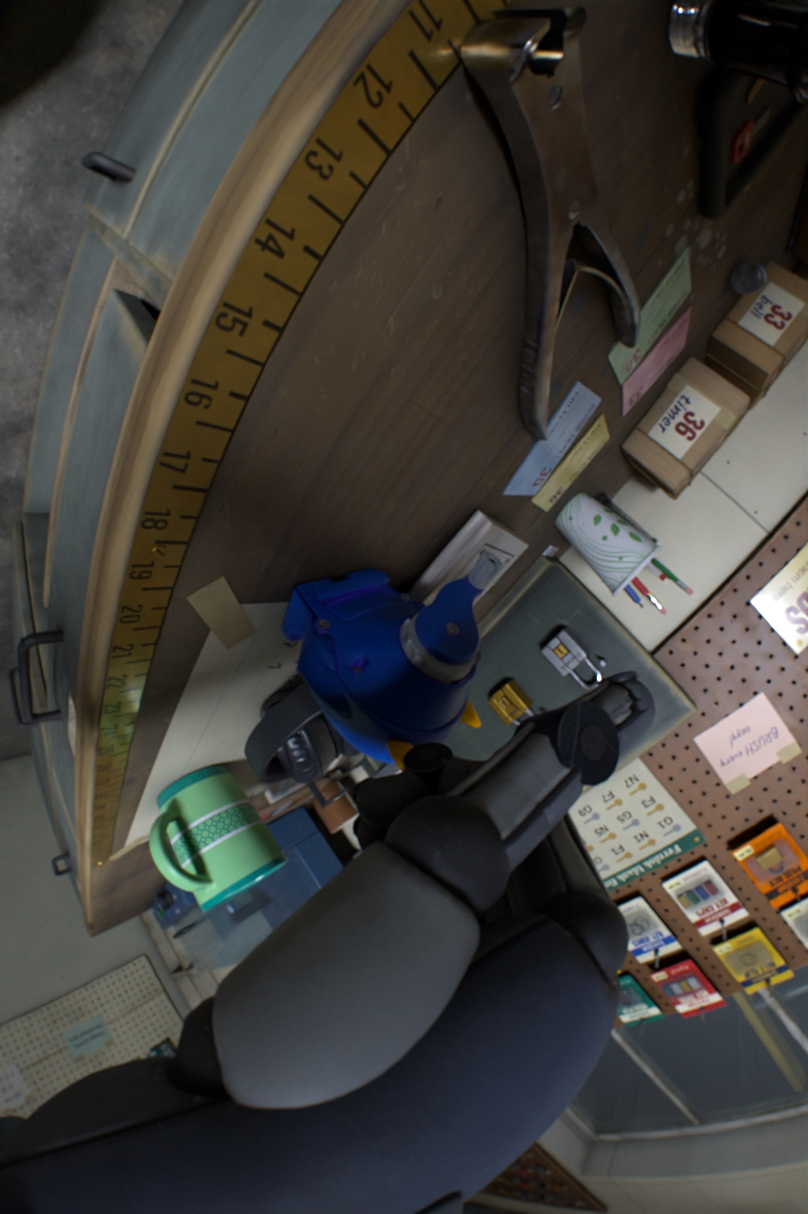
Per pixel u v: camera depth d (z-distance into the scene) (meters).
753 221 0.205
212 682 0.238
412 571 0.306
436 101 0.073
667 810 0.514
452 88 0.071
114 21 0.242
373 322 0.127
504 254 0.132
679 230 0.173
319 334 0.119
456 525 0.294
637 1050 0.632
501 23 0.052
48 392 0.590
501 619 0.576
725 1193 0.324
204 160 0.113
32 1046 0.669
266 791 0.516
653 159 0.121
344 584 0.223
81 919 1.086
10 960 0.826
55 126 0.325
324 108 0.064
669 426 0.363
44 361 0.610
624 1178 0.483
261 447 0.140
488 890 0.052
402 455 0.196
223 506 0.149
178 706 0.231
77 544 0.213
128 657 0.170
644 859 0.532
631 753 0.505
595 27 0.063
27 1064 0.618
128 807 0.291
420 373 0.160
